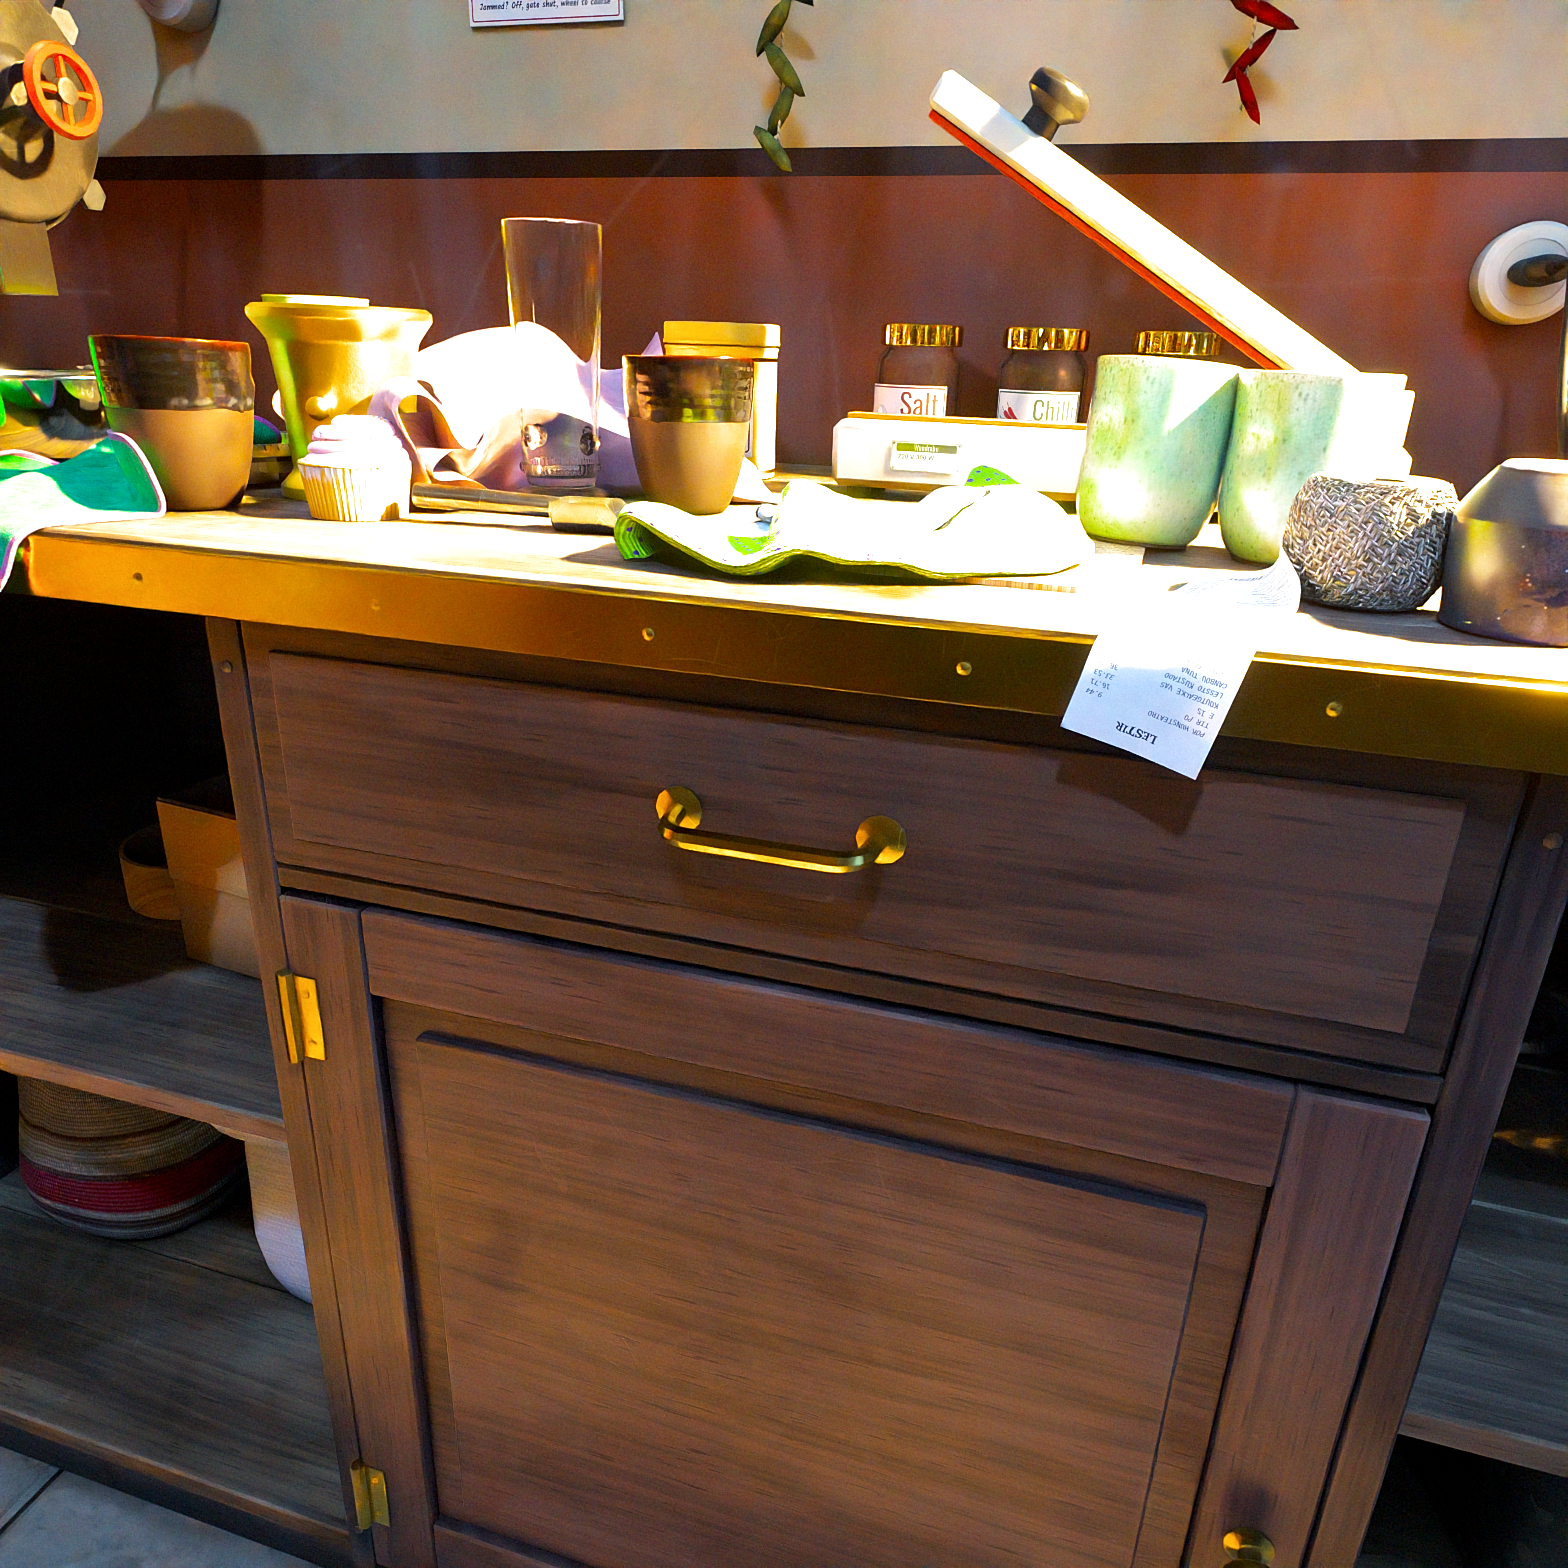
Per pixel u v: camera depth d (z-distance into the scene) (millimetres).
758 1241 634
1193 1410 592
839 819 522
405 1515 819
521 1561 797
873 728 502
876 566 544
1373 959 471
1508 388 880
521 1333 719
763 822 534
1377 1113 497
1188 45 867
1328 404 552
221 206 1149
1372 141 853
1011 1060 542
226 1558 945
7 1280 1098
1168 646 435
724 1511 720
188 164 1144
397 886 625
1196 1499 613
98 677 1258
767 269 1013
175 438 627
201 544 562
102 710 1269
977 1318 606
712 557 516
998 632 453
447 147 1061
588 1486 752
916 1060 558
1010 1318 600
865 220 975
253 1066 805
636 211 1029
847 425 807
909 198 959
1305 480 567
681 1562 750
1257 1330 553
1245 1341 557
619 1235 664
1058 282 948
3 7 763
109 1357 1020
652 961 593
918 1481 661
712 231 1016
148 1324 1055
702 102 982
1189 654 432
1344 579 490
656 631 496
